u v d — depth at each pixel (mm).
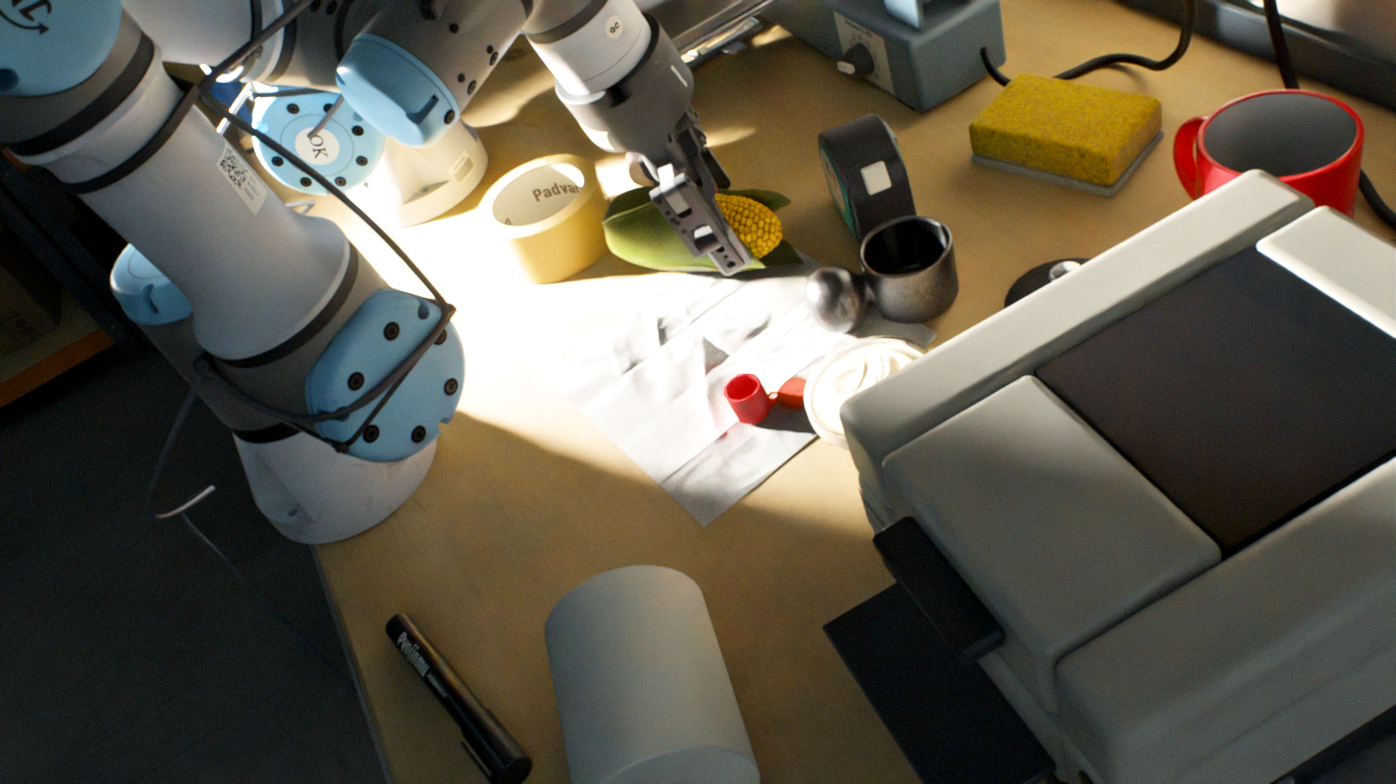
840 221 821
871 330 734
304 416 569
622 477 713
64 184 486
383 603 702
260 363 555
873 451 494
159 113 481
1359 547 395
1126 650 395
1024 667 432
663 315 806
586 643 533
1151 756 384
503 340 845
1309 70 769
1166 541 419
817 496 657
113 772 1865
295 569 2061
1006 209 776
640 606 540
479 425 788
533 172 906
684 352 773
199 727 1875
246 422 698
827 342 738
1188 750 394
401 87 563
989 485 459
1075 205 758
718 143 937
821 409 655
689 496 685
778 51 1008
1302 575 394
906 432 493
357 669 676
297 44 621
